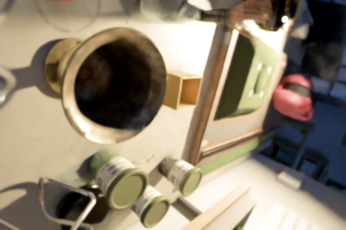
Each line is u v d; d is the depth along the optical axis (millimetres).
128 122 183
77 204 260
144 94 193
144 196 330
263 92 548
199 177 400
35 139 219
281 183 753
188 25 324
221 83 425
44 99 211
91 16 213
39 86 203
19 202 229
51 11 183
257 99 533
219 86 424
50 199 261
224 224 296
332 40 1553
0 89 61
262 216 551
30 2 166
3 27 158
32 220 250
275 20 376
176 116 395
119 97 211
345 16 1453
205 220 284
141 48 159
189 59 358
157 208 326
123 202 257
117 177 237
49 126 226
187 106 328
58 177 259
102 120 180
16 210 229
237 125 584
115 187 233
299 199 668
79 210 262
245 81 440
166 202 341
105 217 303
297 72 912
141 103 193
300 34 685
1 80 63
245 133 665
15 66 179
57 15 188
